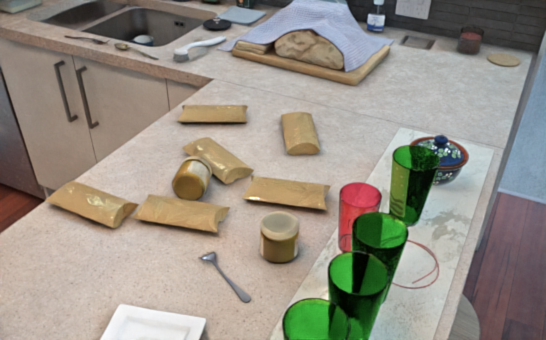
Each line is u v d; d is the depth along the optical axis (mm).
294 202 1094
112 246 1012
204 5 2133
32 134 2232
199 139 1263
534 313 2050
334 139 1328
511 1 1722
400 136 1340
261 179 1135
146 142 1308
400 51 1780
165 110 1796
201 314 883
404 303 905
